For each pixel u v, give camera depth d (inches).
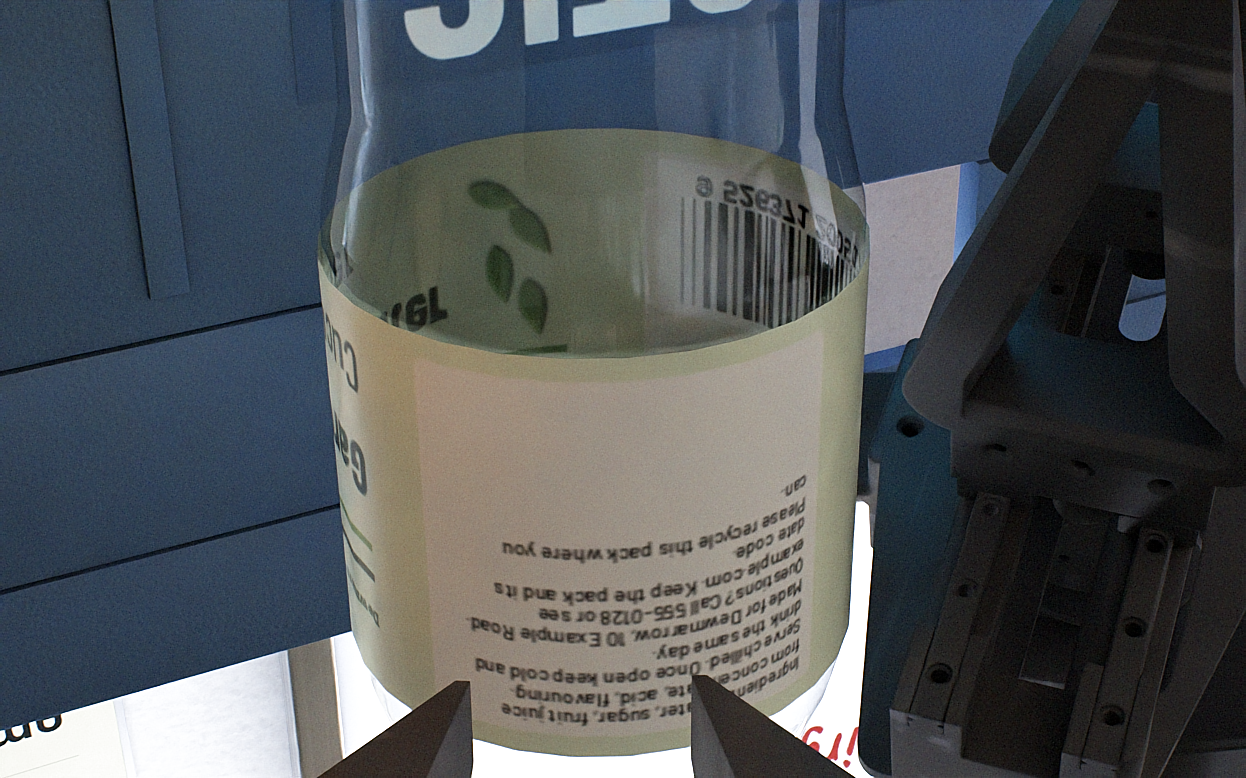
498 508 9.11
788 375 9.08
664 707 9.64
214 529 17.28
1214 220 10.47
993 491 12.28
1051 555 13.00
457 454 9.06
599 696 9.55
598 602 9.29
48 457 16.27
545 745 9.72
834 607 10.18
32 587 16.75
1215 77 10.12
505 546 9.20
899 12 18.15
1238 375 10.86
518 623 9.40
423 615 9.66
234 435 16.96
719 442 9.02
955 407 11.77
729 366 8.85
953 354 11.46
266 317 16.65
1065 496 12.07
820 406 9.37
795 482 9.42
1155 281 21.17
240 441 17.01
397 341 8.96
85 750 34.52
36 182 15.23
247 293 16.43
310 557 17.85
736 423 9.01
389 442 9.30
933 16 18.35
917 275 38.48
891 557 13.11
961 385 11.62
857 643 41.50
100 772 34.86
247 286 16.41
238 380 16.75
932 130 18.92
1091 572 14.15
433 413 9.02
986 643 11.70
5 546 16.45
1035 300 13.35
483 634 9.50
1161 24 10.09
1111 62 10.27
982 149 19.30
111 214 15.61
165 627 17.49
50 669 17.15
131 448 16.58
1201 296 10.72
